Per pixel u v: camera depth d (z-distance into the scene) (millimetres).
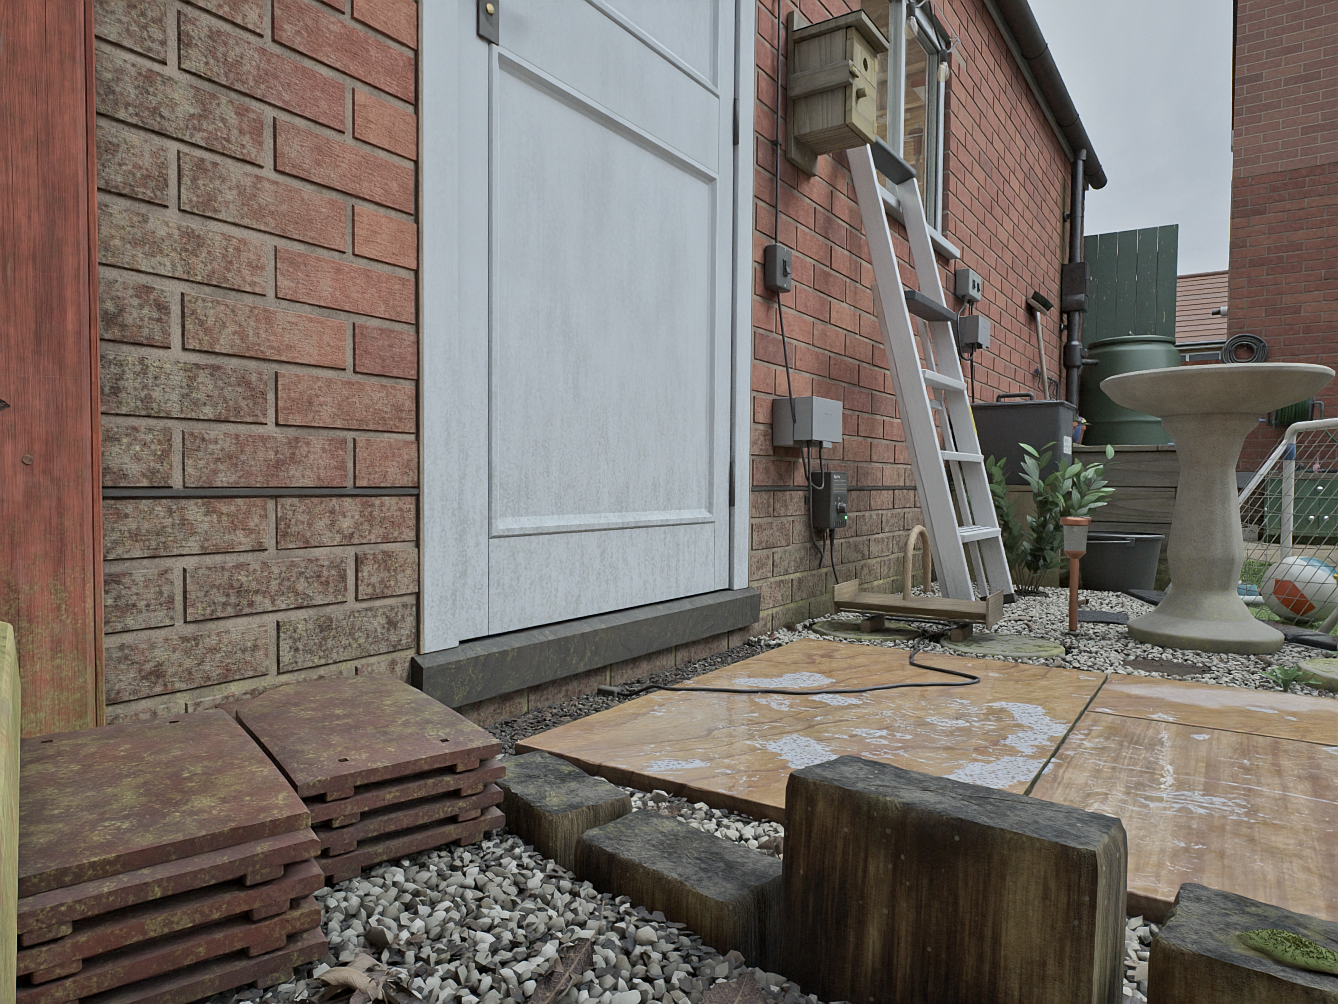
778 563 2090
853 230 2431
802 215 2147
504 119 1311
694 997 504
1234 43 10992
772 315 2027
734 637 1917
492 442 1293
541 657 1354
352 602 1094
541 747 1100
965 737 1145
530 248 1366
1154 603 2537
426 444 1178
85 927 455
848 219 2390
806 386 2194
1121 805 904
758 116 1943
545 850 702
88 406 801
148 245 878
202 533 931
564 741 1125
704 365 1813
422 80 1156
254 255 971
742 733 1162
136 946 473
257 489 979
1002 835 464
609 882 641
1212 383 1770
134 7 860
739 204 1876
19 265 746
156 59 880
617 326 1560
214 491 938
